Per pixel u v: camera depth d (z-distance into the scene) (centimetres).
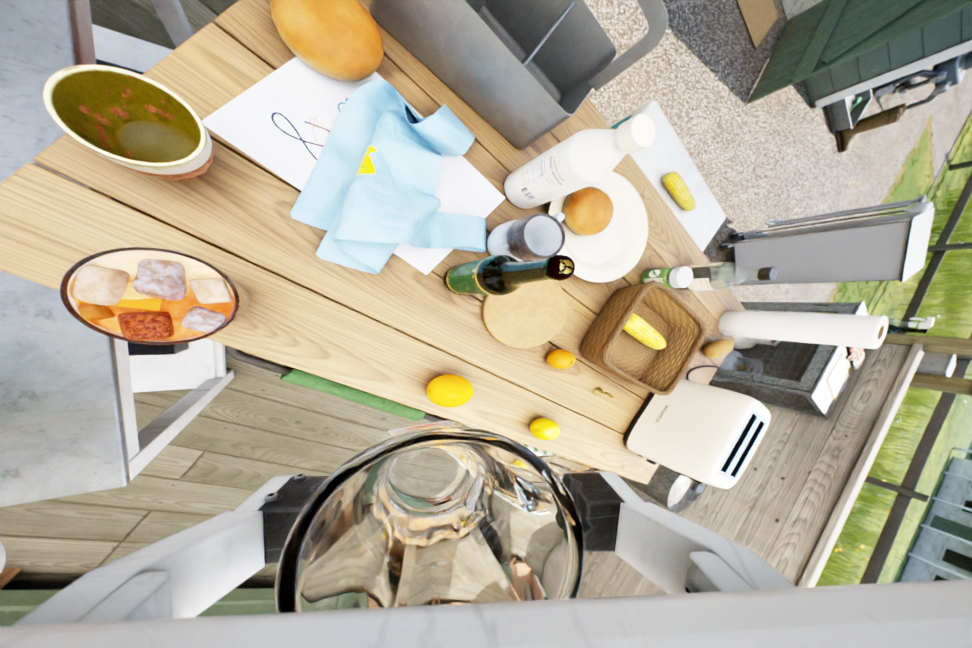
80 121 24.7
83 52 37.3
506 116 42.5
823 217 190.1
